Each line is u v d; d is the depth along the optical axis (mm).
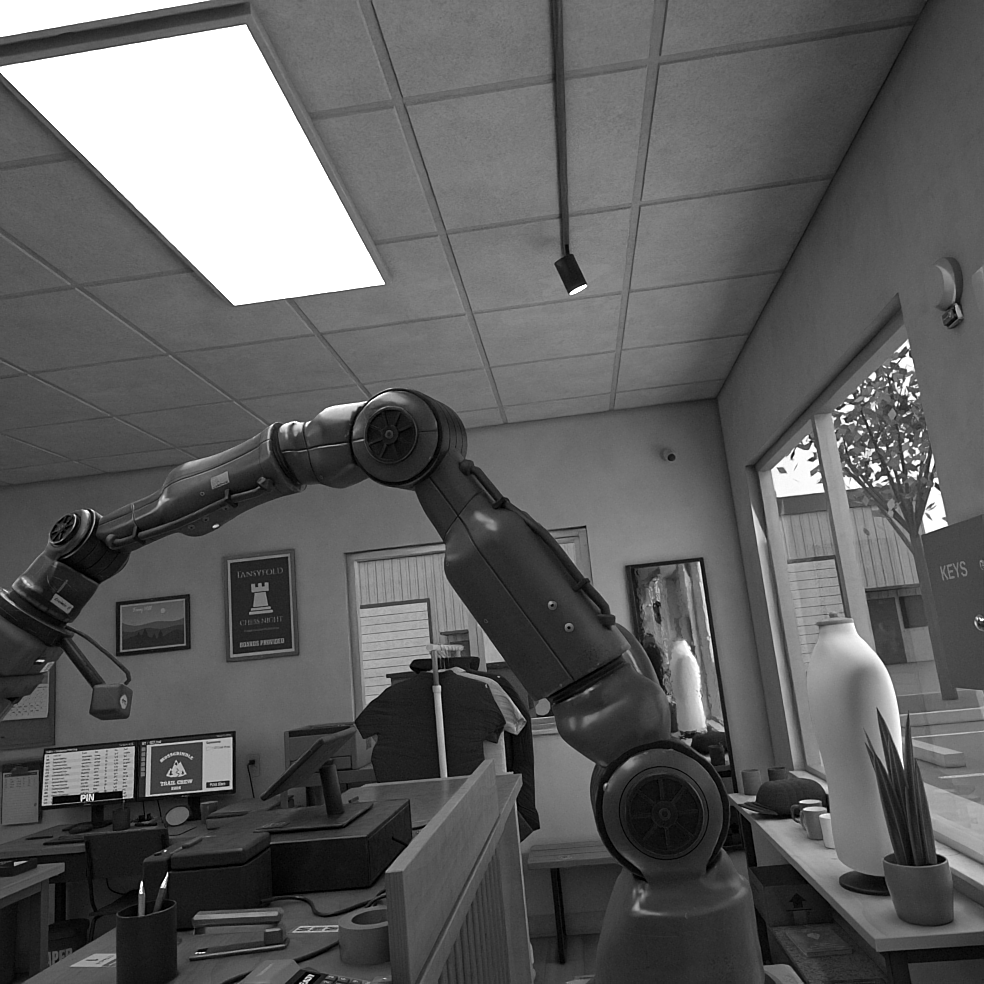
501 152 2133
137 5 1531
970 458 1803
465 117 1982
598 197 2391
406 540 4546
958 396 1824
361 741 4030
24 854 3745
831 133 2192
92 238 2345
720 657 4245
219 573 4628
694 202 2471
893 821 1963
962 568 1714
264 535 4642
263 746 4413
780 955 3549
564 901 4101
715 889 476
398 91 1877
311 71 1782
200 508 612
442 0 1626
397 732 3209
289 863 1581
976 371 1735
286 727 4419
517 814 3134
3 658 597
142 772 4258
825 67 1931
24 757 4545
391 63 1786
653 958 460
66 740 4538
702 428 4486
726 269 2943
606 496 4472
